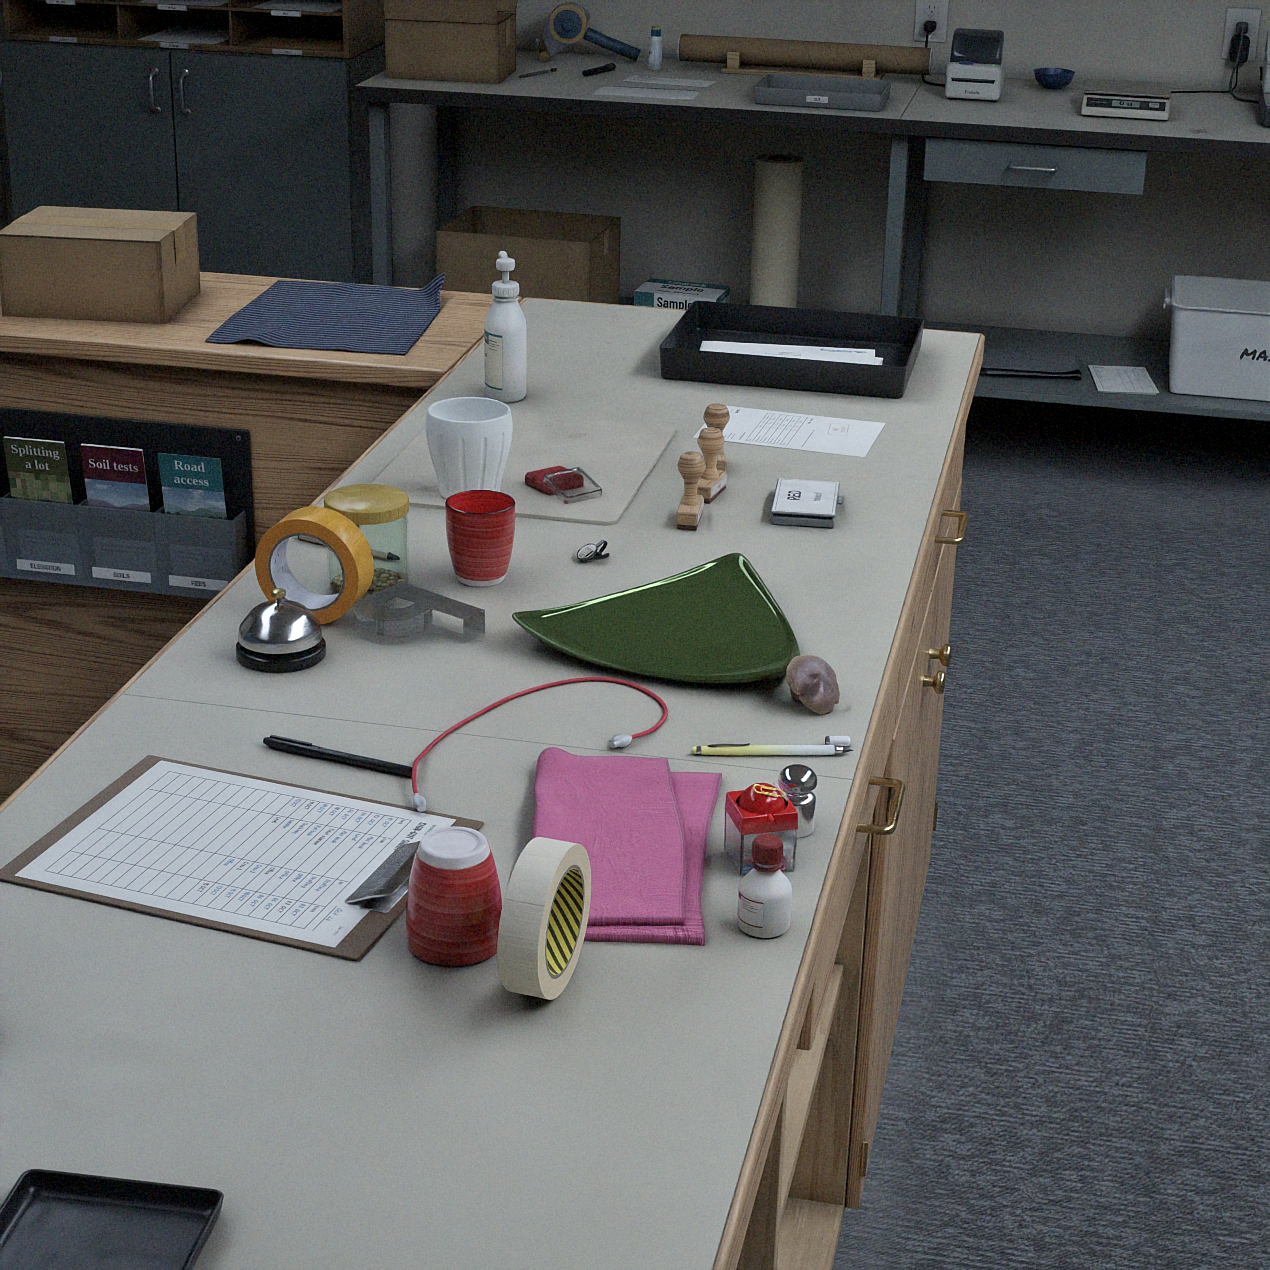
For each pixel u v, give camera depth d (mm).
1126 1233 2880
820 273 5941
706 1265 1342
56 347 3123
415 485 2580
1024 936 3552
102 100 5827
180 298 3256
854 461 2705
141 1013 1576
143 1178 1406
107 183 5914
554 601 2282
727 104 5209
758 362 2955
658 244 6005
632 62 5726
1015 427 5938
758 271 5662
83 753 1945
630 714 2042
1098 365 5564
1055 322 5858
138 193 5906
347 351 3084
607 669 2132
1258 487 5544
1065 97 5402
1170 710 4339
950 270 5864
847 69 5575
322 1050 1540
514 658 2150
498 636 2198
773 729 2020
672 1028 1574
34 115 5883
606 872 1755
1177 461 5713
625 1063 1534
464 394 2915
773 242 5614
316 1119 1467
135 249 3150
